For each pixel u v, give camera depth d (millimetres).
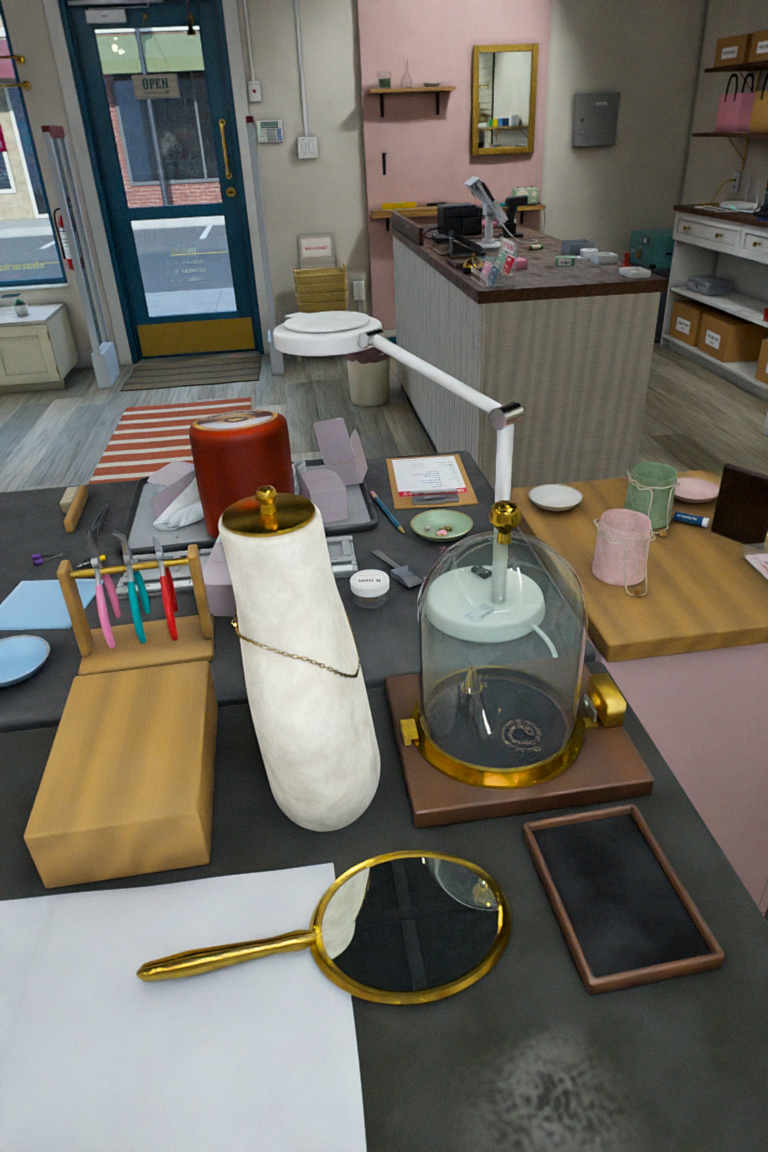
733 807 1084
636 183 5242
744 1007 477
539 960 509
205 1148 421
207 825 594
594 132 4980
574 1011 479
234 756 688
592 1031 468
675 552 1055
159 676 697
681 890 536
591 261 2853
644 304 2534
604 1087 440
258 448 961
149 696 672
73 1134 429
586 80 4881
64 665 815
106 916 550
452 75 4724
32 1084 452
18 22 4319
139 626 780
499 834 601
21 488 3513
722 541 1077
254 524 528
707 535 1094
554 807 618
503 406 731
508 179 5073
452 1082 446
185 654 807
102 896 564
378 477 1220
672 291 5022
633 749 649
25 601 930
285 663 534
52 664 817
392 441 3853
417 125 4836
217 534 1015
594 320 2537
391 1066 455
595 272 2657
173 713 651
